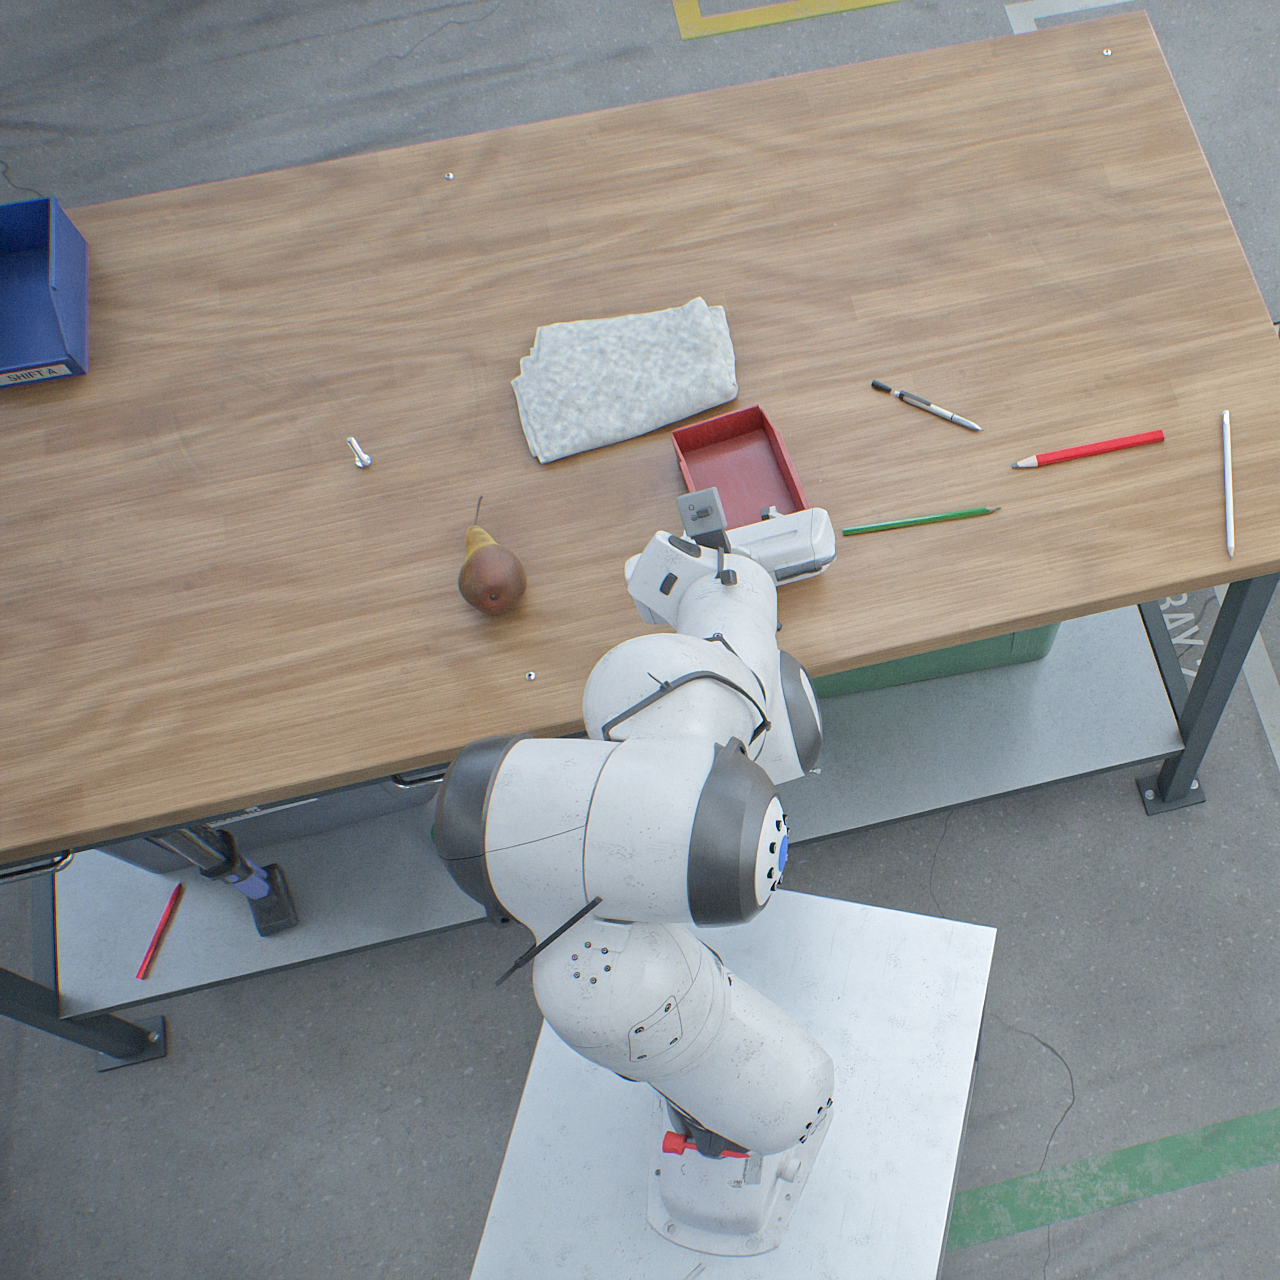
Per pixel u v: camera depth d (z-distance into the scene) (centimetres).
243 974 204.8
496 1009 227.5
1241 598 177.5
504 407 166.2
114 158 289.0
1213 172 290.8
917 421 166.1
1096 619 226.8
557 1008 93.0
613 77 298.3
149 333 169.4
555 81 297.7
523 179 178.4
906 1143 151.0
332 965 229.8
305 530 160.0
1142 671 223.6
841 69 185.5
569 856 88.7
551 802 88.9
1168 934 233.1
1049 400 167.3
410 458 163.5
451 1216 216.1
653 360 164.8
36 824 147.2
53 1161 218.3
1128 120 182.9
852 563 159.2
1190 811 240.9
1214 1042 226.8
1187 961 231.5
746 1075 115.0
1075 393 167.7
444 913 208.3
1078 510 162.0
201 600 156.7
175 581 157.5
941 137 181.5
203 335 169.3
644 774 90.1
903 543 160.2
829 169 179.5
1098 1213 217.2
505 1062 224.5
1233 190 289.2
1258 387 168.3
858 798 215.4
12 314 169.7
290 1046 225.0
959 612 157.2
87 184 286.6
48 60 298.3
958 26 304.5
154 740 150.7
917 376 168.3
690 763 91.6
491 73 298.3
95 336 169.1
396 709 152.2
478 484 162.4
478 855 89.7
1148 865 237.3
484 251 174.3
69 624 155.4
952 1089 153.1
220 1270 212.9
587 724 97.5
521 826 88.9
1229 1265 214.7
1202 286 173.5
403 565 158.5
